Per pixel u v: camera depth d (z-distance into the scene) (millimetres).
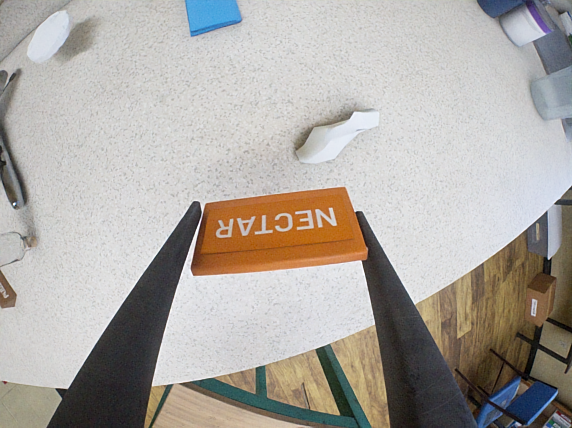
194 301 253
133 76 226
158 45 225
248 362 264
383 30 248
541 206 299
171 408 286
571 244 1082
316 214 105
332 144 208
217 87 237
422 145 263
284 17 236
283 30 238
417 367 52
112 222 238
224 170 245
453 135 267
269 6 233
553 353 958
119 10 212
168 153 238
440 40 256
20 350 229
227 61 236
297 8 236
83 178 230
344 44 245
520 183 287
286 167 251
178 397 285
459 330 1356
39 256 228
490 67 267
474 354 1408
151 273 73
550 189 301
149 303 65
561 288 1203
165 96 233
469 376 1434
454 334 1353
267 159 249
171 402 285
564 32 301
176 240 87
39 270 229
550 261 1348
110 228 238
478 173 275
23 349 230
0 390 523
